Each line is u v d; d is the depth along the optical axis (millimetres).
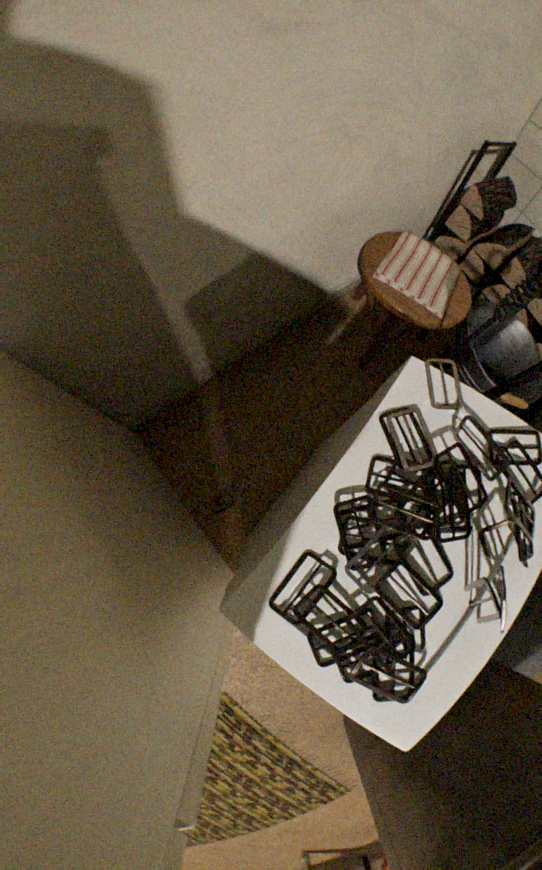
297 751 609
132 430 779
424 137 390
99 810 60
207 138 249
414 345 863
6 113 98
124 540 338
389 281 558
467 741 256
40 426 307
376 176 463
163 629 270
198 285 495
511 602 182
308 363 844
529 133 369
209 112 216
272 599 240
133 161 229
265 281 612
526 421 818
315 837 489
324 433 805
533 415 823
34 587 157
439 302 549
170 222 340
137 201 280
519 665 643
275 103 236
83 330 403
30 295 287
